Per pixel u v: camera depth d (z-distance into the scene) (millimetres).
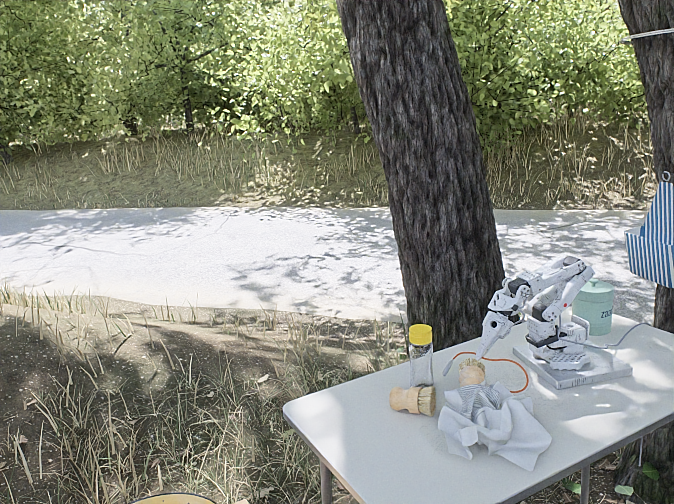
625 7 1657
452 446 955
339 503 1781
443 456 962
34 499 1608
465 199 2341
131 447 1796
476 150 2373
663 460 1703
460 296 2379
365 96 2424
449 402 1032
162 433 1843
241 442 1911
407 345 2699
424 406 1061
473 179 2334
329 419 1094
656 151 1690
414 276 2498
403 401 1084
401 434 1031
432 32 2289
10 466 1653
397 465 947
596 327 1356
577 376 1149
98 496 1657
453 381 1202
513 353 1297
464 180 2318
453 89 2299
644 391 1114
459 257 2370
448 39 2337
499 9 7218
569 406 1082
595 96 6954
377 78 2336
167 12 8565
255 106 10130
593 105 7933
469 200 2336
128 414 1877
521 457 939
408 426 1054
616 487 1664
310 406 1144
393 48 2288
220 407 2018
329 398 1169
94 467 1717
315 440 1031
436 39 2285
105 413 1866
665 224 1594
